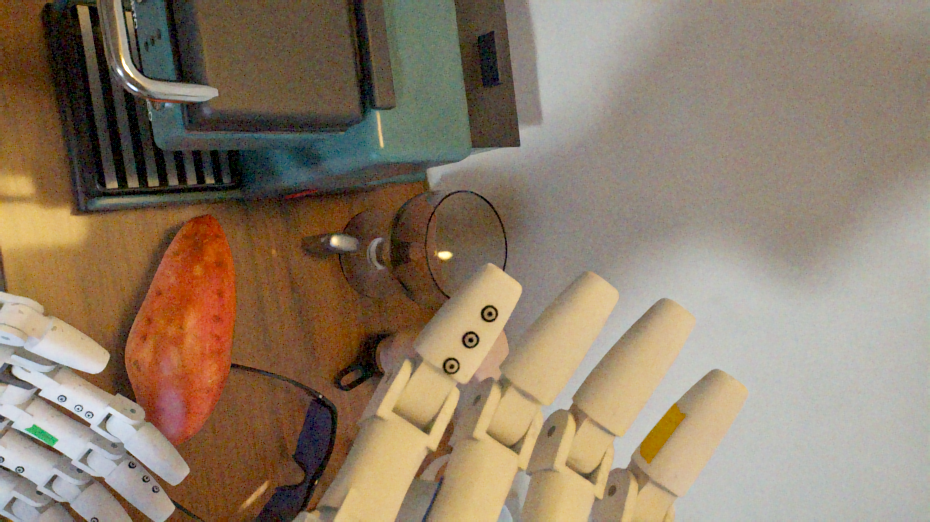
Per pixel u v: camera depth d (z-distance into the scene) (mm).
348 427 680
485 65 500
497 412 127
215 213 583
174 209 557
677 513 596
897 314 441
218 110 322
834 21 443
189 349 479
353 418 685
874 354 455
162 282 495
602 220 611
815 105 460
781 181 484
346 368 671
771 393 514
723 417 135
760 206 499
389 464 111
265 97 340
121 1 286
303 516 103
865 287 453
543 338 127
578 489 128
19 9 480
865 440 467
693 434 134
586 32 593
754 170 498
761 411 522
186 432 496
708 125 520
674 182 550
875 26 426
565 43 613
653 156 561
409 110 420
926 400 435
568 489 127
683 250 553
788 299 493
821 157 462
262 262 615
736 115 502
